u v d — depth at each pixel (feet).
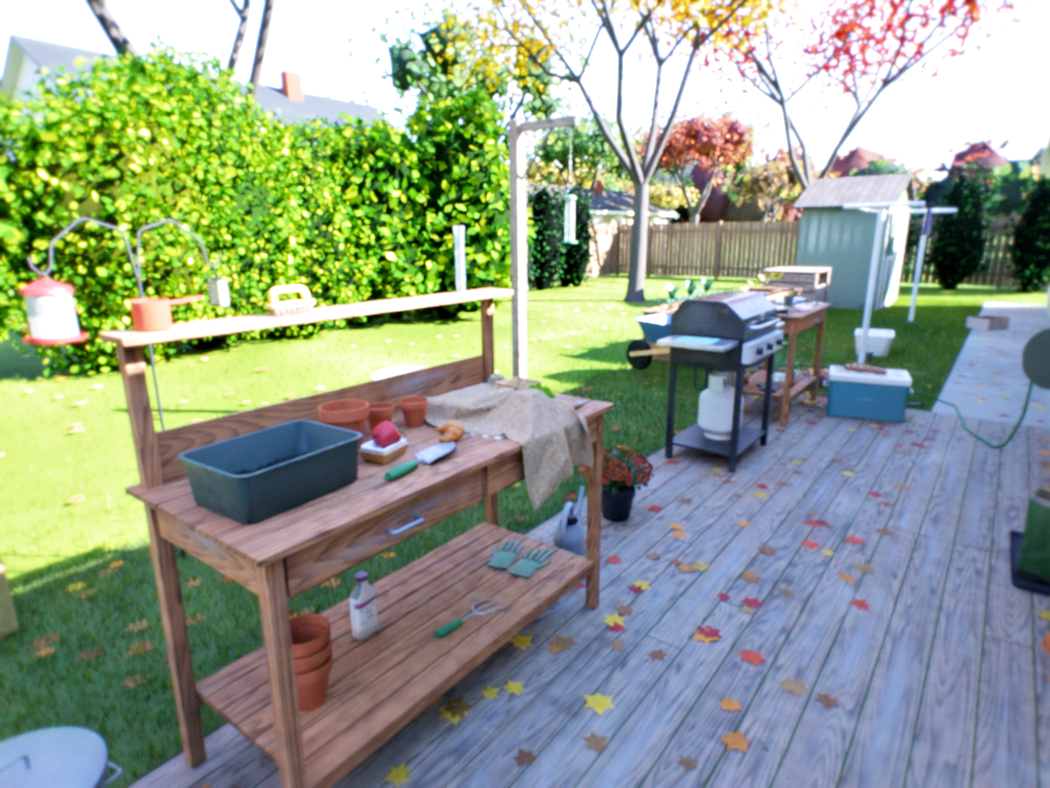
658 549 10.326
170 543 5.709
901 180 39.124
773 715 6.824
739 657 7.731
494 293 8.360
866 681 7.331
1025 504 11.947
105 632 8.300
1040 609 8.712
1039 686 7.277
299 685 5.686
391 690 6.114
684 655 7.769
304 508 5.075
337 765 5.285
